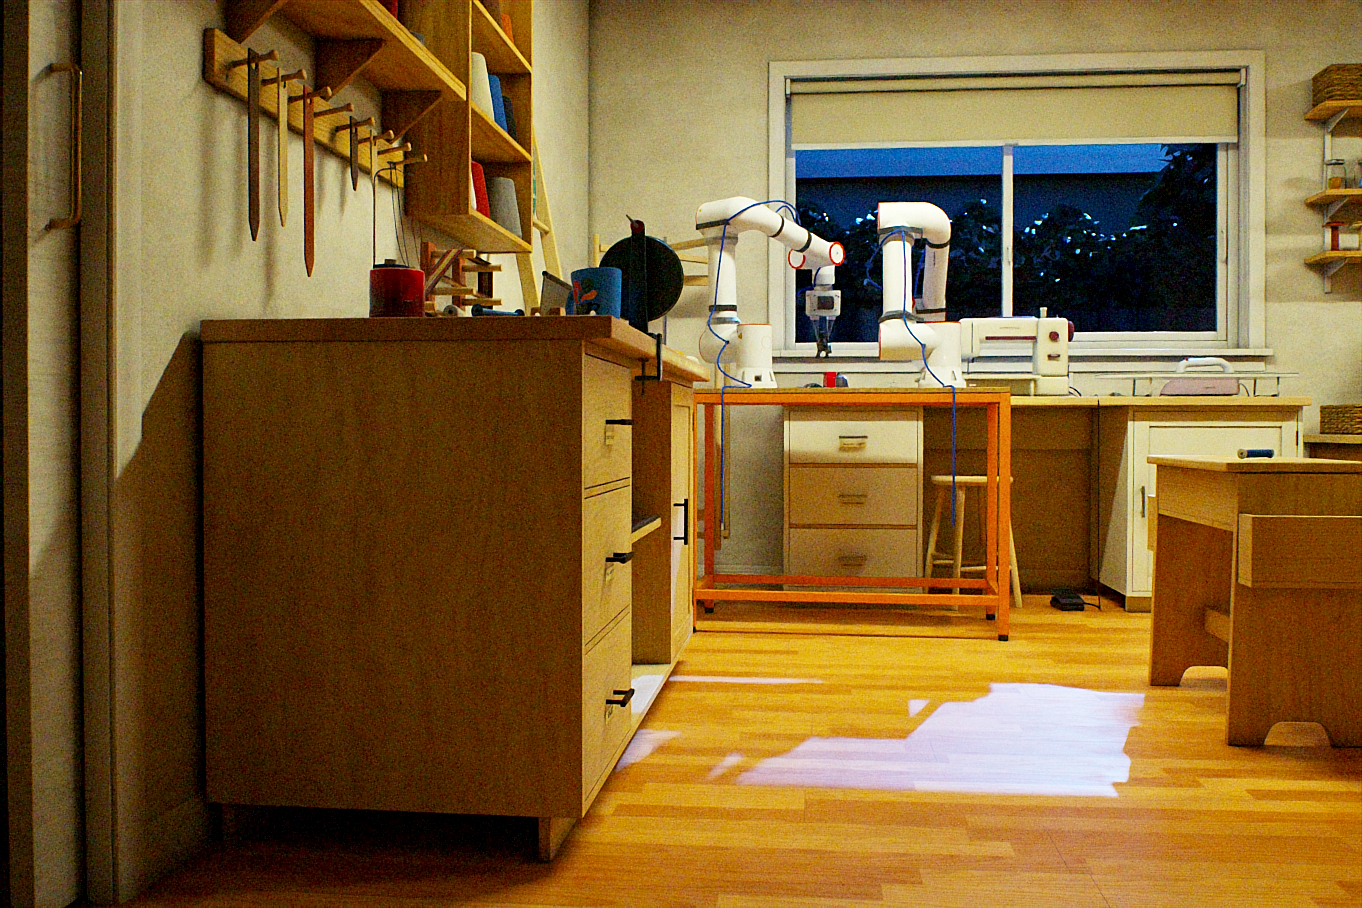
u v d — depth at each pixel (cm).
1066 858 179.4
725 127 491.2
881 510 427.4
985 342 444.7
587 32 493.2
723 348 395.3
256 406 181.0
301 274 220.4
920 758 234.8
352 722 180.1
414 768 179.2
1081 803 206.0
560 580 176.3
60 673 156.3
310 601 180.5
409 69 243.8
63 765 156.8
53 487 154.9
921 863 177.7
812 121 492.1
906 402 369.9
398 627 179.1
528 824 195.3
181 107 177.8
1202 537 299.1
